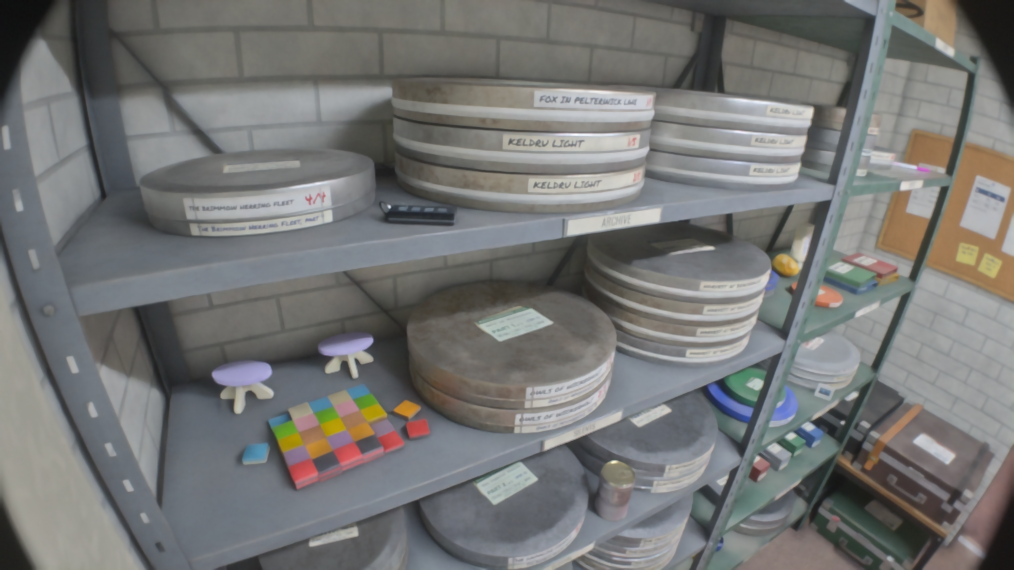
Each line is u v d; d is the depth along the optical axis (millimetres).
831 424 1836
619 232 1075
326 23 709
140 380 662
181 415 735
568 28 914
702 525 1423
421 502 988
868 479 1686
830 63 1386
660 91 754
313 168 551
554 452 1136
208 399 777
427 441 720
